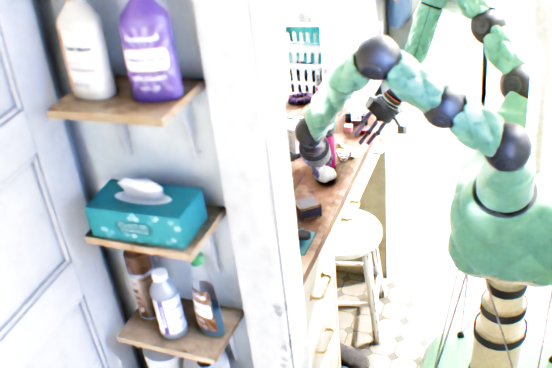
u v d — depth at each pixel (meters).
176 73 1.211
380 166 2.652
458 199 1.724
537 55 1.539
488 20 1.786
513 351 2.011
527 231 1.626
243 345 1.694
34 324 1.375
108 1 1.281
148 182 1.355
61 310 1.460
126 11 1.150
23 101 1.276
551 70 1.563
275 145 1.370
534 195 1.624
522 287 1.902
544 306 2.669
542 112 1.611
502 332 1.864
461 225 1.722
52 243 1.429
